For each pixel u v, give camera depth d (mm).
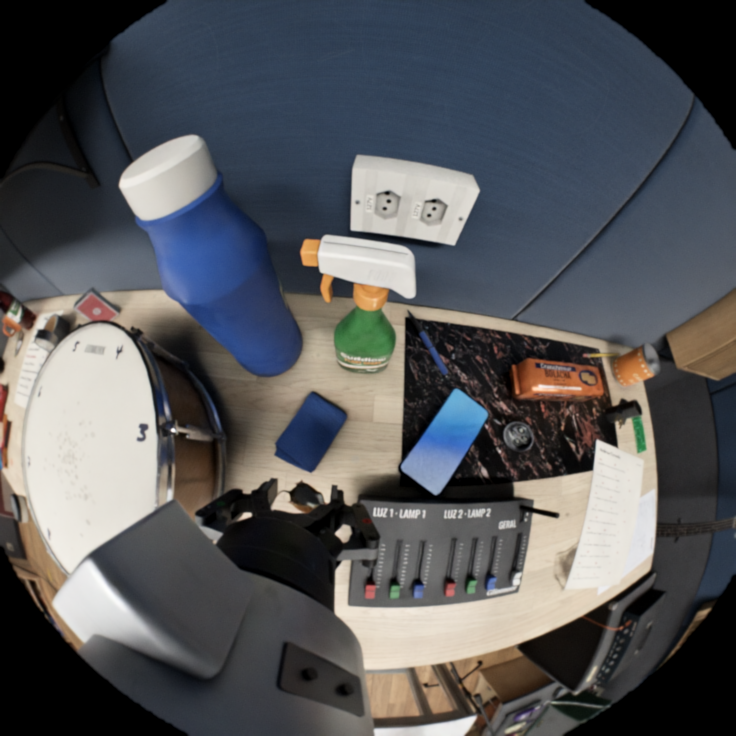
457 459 322
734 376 345
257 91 124
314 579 83
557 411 375
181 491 197
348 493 302
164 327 362
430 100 137
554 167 168
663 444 721
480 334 417
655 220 167
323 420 325
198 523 124
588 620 457
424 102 139
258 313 222
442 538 250
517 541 251
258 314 223
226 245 152
